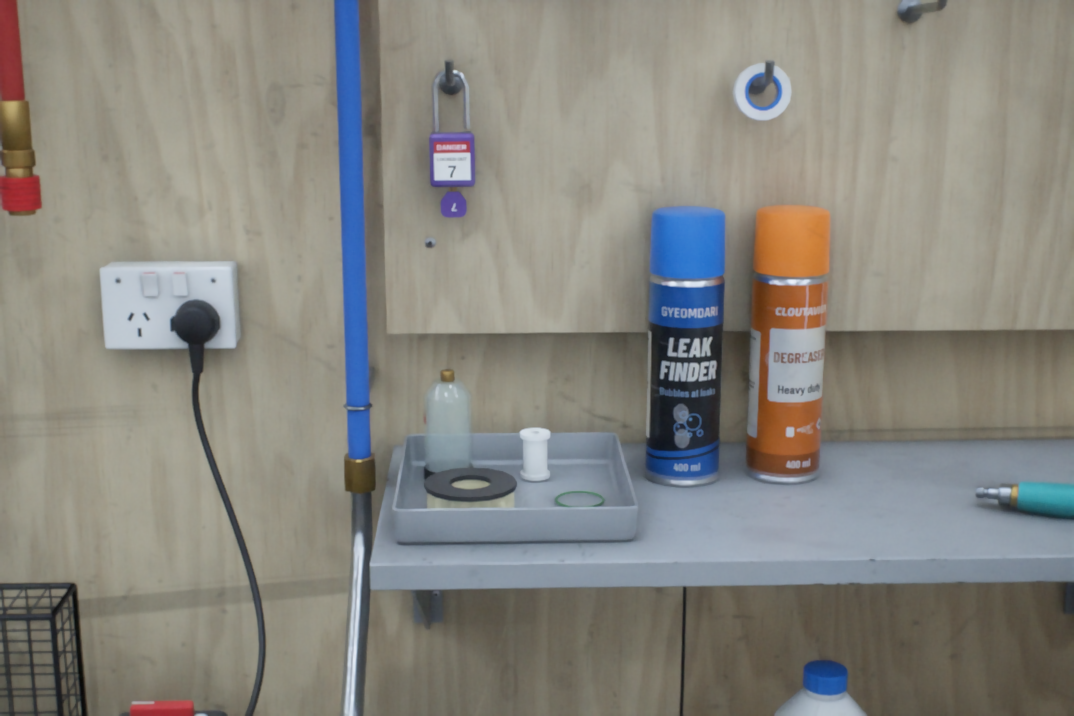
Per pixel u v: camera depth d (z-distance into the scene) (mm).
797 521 1193
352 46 1186
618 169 1280
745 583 1118
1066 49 1269
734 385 1393
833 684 1264
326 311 1362
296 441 1391
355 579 1267
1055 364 1399
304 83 1311
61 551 1409
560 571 1110
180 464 1392
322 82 1311
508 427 1395
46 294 1348
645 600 1443
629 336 1378
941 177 1292
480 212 1285
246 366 1372
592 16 1248
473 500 1145
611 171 1281
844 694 1280
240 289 1354
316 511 1408
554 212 1288
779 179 1288
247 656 1442
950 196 1297
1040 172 1295
